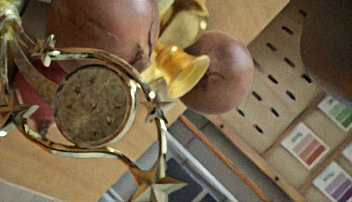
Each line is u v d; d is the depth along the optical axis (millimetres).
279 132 3015
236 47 727
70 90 406
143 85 396
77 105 404
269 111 3038
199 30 704
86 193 853
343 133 2958
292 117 3013
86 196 859
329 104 2981
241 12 806
